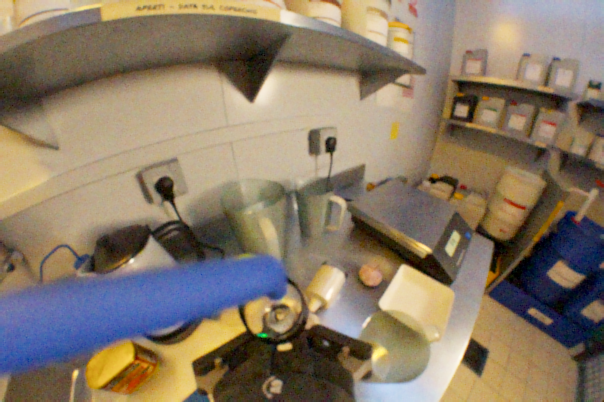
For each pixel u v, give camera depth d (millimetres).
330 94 545
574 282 390
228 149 436
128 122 273
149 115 294
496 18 640
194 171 405
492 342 637
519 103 785
